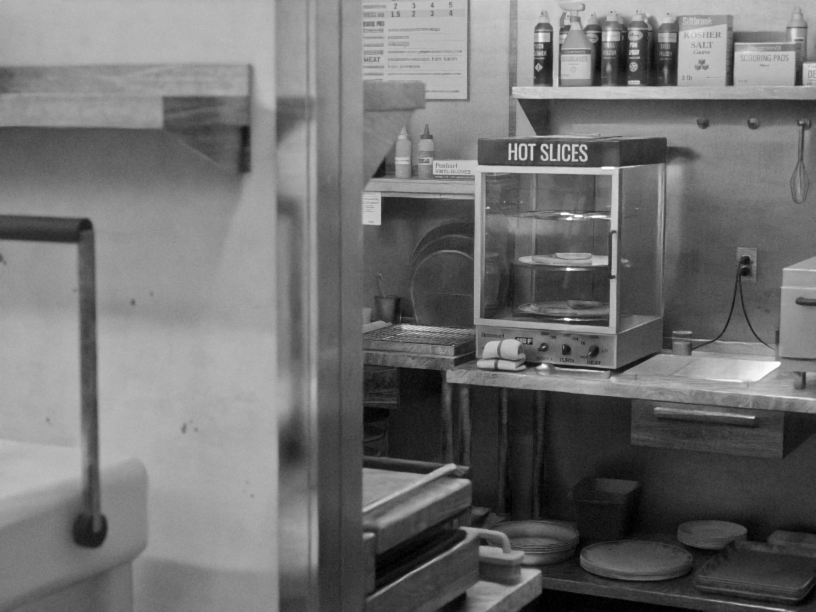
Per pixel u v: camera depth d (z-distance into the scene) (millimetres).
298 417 2129
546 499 5928
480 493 6041
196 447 2221
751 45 5166
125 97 1968
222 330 2182
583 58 5415
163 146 2192
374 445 6214
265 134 2121
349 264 2171
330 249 2122
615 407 5774
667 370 5029
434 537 2742
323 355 2121
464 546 2757
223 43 2134
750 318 5528
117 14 2201
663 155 5445
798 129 5390
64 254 2283
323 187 2096
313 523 2137
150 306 2229
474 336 5582
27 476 1997
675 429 4906
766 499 5571
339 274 2148
